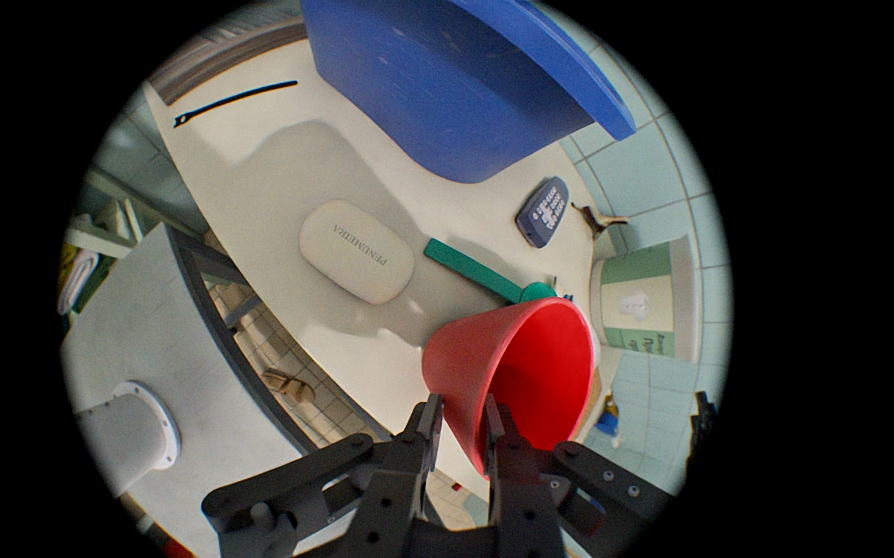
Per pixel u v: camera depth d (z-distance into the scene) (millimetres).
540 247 195
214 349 165
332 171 149
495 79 62
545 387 123
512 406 135
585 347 97
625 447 563
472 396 72
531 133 88
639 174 179
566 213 240
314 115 144
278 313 136
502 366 164
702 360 180
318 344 144
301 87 140
